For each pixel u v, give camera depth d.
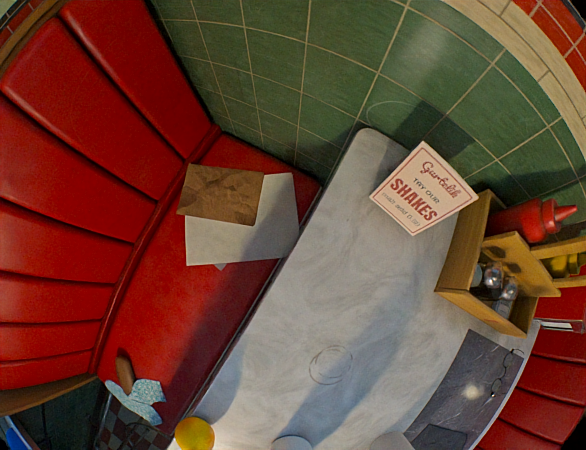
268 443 0.222
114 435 0.714
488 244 0.215
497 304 0.250
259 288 0.564
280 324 0.268
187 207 0.603
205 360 0.513
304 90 0.342
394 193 0.265
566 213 0.101
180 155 0.585
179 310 0.543
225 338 0.531
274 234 0.589
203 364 0.510
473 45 0.117
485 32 0.093
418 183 0.227
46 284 0.278
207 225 0.593
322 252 0.289
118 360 0.463
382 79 0.239
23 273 0.212
